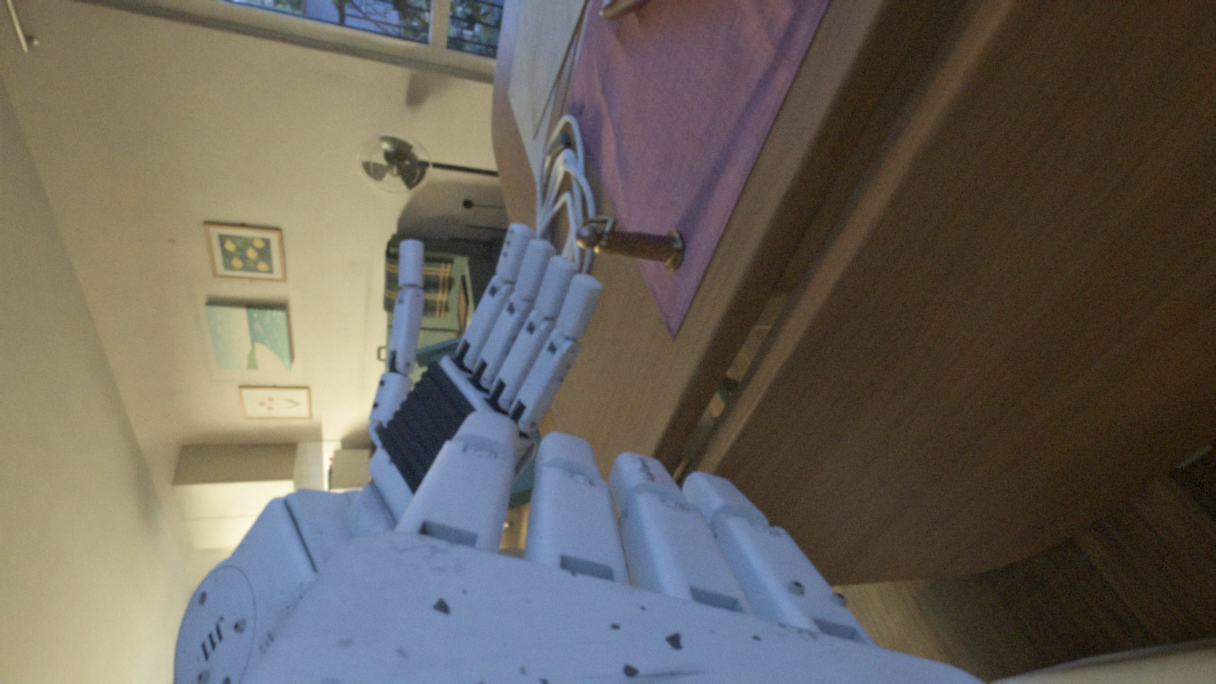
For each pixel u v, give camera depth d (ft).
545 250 1.013
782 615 0.314
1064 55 0.683
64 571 10.417
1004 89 0.697
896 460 1.271
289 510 1.071
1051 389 1.197
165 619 15.686
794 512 1.343
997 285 0.940
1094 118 0.753
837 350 0.970
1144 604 2.505
